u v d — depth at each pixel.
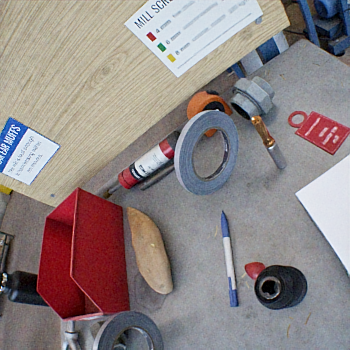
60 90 0.389
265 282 0.173
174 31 0.342
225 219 0.321
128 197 0.516
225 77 1.835
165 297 0.335
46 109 0.412
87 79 0.385
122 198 0.531
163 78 0.413
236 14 0.328
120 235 0.459
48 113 0.421
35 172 0.540
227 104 0.396
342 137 0.253
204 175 0.395
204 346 0.257
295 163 0.290
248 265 0.254
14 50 0.306
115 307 0.347
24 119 0.417
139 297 0.368
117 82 0.403
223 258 0.304
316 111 0.296
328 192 0.211
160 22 0.326
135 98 0.438
